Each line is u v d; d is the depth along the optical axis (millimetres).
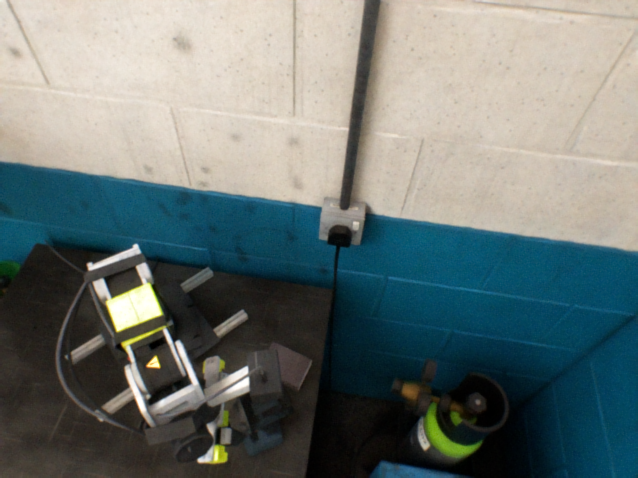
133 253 730
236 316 1118
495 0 608
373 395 1843
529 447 1568
